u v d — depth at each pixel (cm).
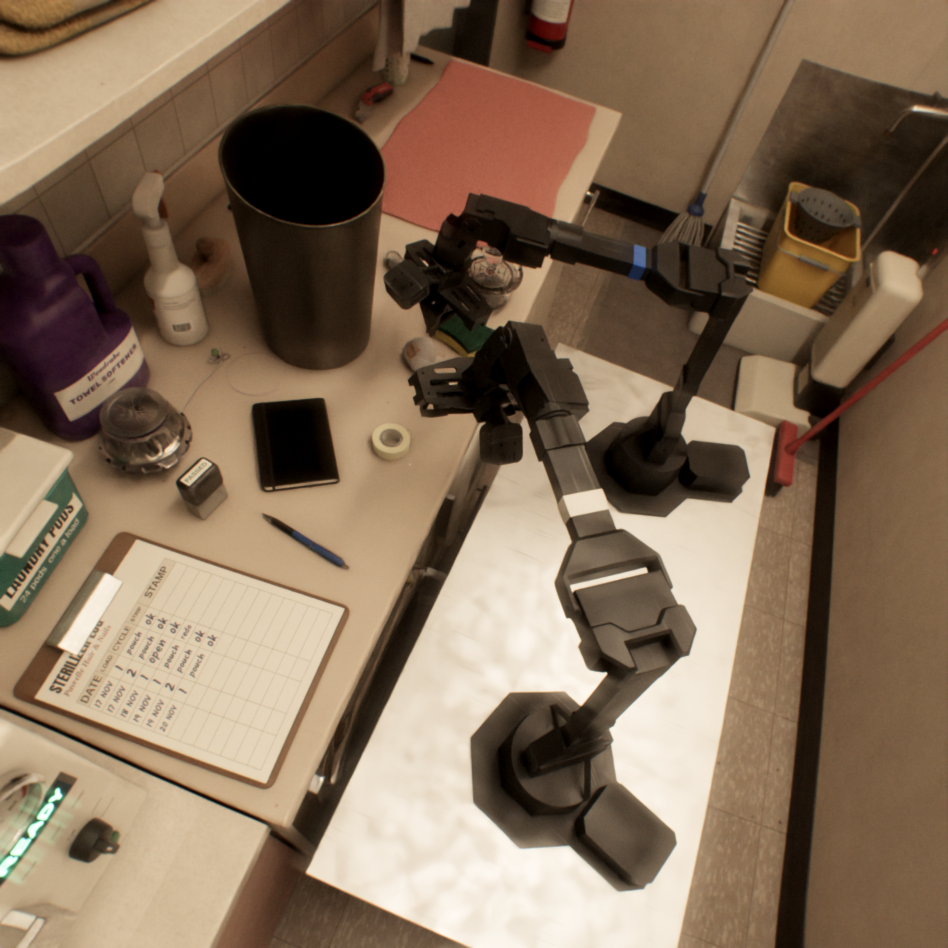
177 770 70.7
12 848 46.7
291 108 87.9
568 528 62.7
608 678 60.5
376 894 80.8
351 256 82.7
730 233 255.9
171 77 51.9
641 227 290.7
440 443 99.2
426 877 82.7
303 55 130.2
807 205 244.0
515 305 117.7
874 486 192.0
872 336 200.9
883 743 144.6
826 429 240.2
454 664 97.4
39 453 73.2
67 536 79.1
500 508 113.0
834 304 251.3
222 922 65.4
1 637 74.5
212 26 54.9
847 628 177.9
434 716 93.1
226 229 115.7
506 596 104.5
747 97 228.2
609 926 83.0
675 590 110.2
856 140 237.2
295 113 88.5
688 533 116.8
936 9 208.4
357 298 91.3
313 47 132.5
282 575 84.2
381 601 84.5
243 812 74.0
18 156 42.5
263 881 94.5
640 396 132.4
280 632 79.8
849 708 162.8
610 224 288.1
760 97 236.9
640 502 117.5
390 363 105.8
